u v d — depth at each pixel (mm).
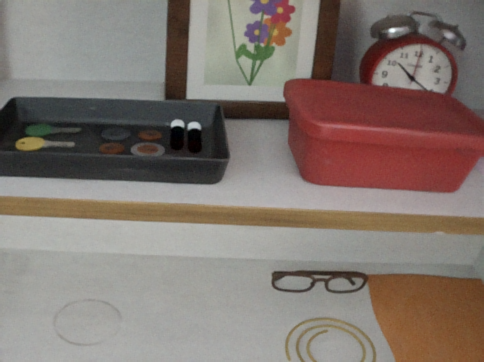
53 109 448
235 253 747
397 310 668
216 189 370
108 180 372
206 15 434
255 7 435
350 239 729
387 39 470
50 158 353
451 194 386
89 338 602
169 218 359
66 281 687
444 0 494
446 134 338
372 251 745
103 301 658
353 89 410
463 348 608
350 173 371
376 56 466
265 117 485
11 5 504
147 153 401
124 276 703
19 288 668
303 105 361
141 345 598
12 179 367
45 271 701
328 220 360
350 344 613
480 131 354
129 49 541
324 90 401
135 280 698
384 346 612
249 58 458
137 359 579
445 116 374
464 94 570
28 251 737
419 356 596
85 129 441
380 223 362
